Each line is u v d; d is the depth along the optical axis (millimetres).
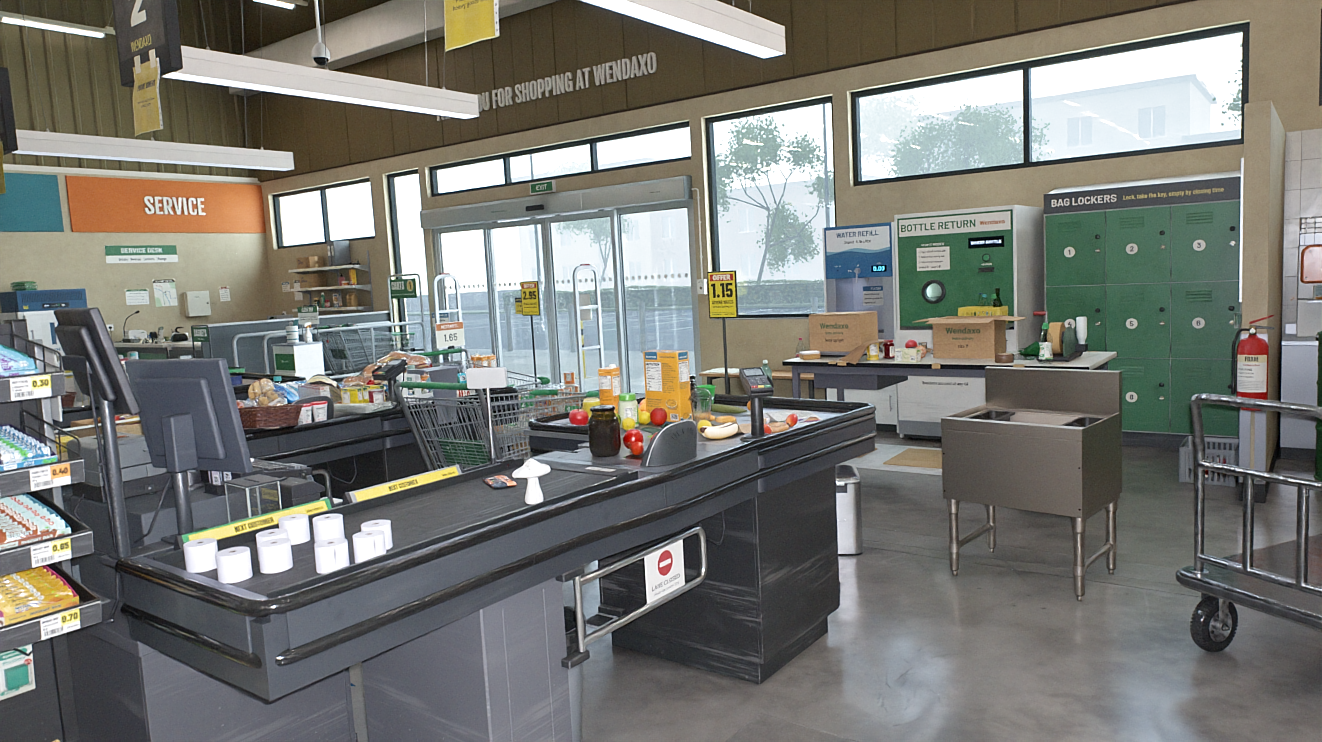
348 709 2550
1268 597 2927
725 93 8818
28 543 1779
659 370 3586
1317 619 2766
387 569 1846
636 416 3523
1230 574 3149
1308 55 6076
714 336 9227
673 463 2780
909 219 7057
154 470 2414
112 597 2334
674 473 2579
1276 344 5736
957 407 6981
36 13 11581
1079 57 6974
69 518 1925
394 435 4245
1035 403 4194
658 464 2761
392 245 12295
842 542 4465
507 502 2407
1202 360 6262
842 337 5662
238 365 10698
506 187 10771
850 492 4432
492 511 2320
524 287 8346
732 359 9128
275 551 1901
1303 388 5829
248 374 6599
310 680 1725
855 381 5623
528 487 2371
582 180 10045
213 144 13439
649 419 3586
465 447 4153
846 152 8136
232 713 2277
